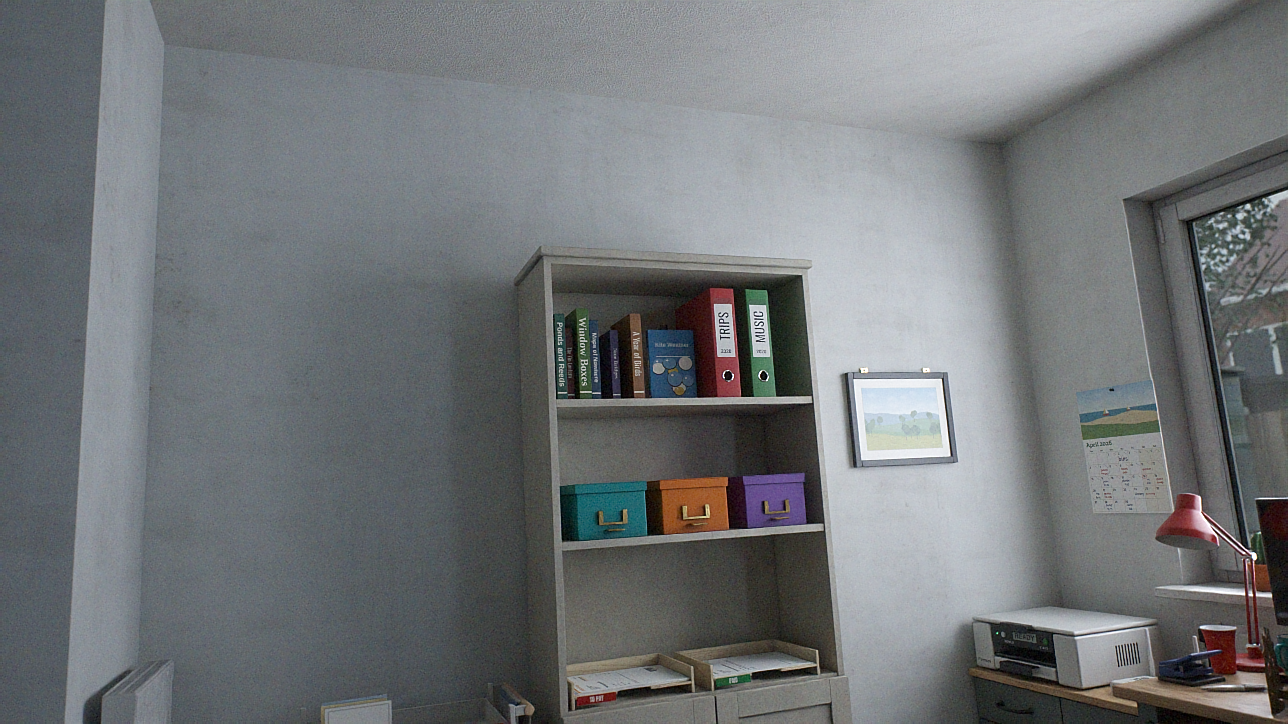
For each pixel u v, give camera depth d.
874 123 3.076
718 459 2.630
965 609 2.892
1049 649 2.547
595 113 2.736
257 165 2.341
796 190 2.957
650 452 2.556
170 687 1.949
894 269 3.045
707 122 2.879
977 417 3.057
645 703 2.114
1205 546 2.163
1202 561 2.663
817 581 2.411
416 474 2.342
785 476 2.380
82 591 1.568
